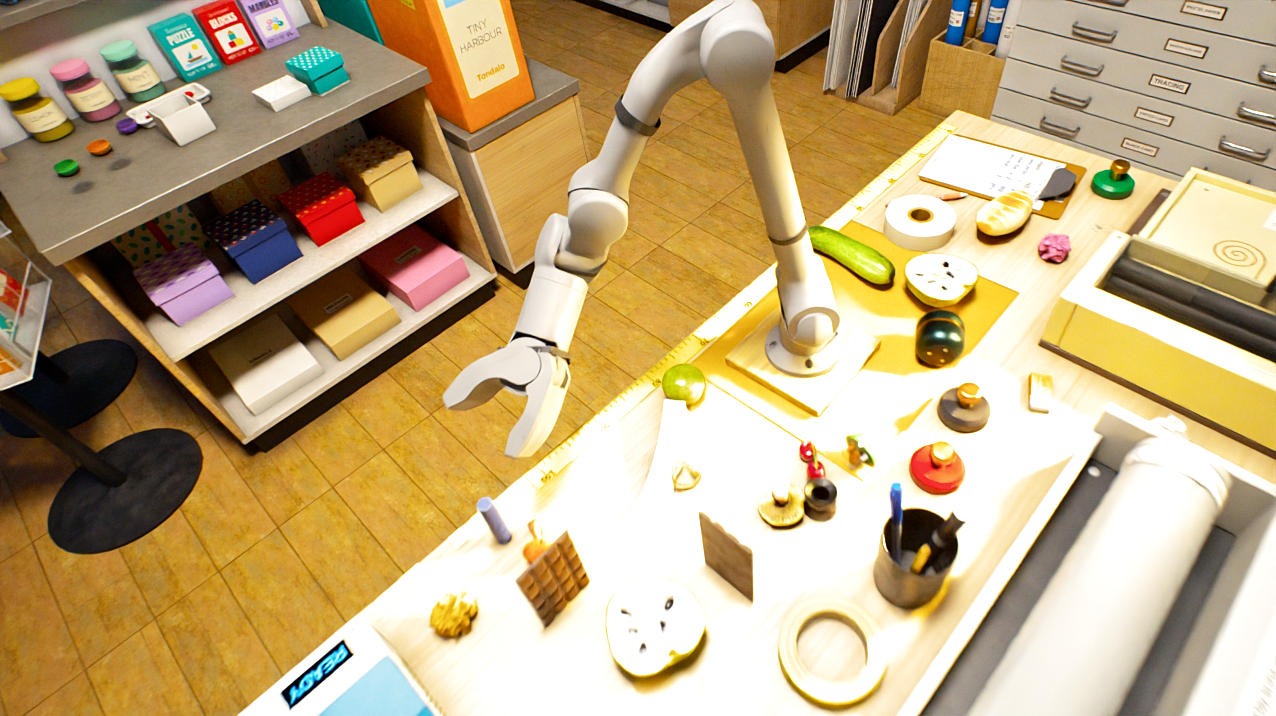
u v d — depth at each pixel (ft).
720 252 8.263
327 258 6.400
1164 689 2.148
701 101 10.600
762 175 2.404
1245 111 6.556
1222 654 1.935
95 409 7.393
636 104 2.182
